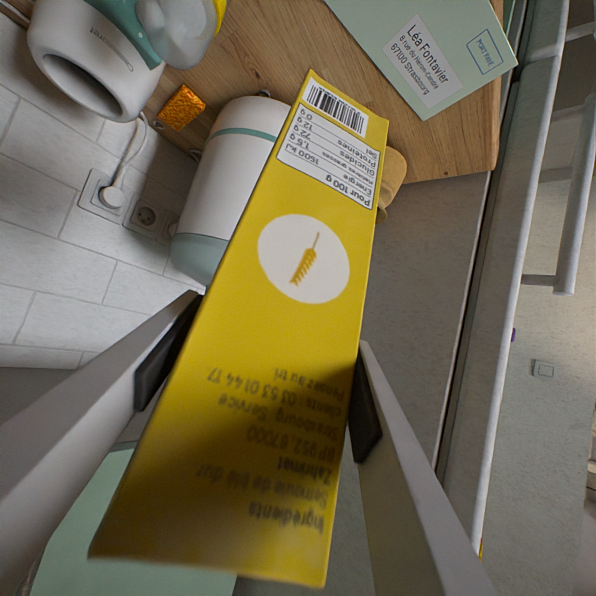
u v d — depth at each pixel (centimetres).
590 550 264.4
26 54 43.2
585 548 265.8
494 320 40.2
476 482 36.7
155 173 59.6
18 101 43.3
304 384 6.2
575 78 105.1
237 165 38.7
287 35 32.6
